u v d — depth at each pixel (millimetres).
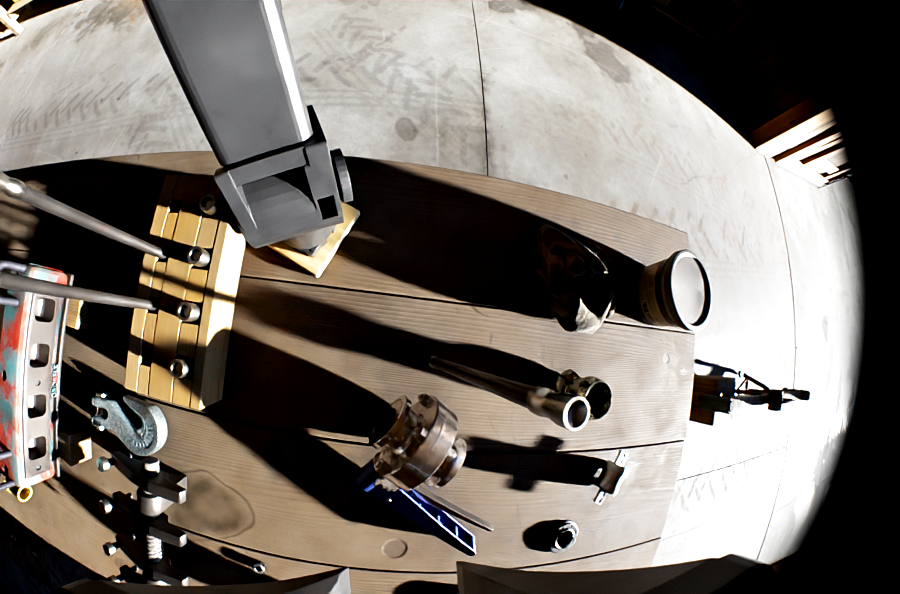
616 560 229
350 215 283
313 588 55
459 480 256
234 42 88
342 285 284
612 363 265
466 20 1286
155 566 194
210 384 244
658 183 1134
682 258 219
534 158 1154
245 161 131
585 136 1171
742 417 936
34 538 937
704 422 719
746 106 1222
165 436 259
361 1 1317
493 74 1223
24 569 896
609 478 228
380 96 1207
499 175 1144
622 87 1224
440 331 276
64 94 1319
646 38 1309
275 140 127
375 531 250
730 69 1270
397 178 297
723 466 904
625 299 274
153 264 245
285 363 275
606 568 228
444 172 297
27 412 205
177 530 202
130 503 215
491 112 1189
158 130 1222
